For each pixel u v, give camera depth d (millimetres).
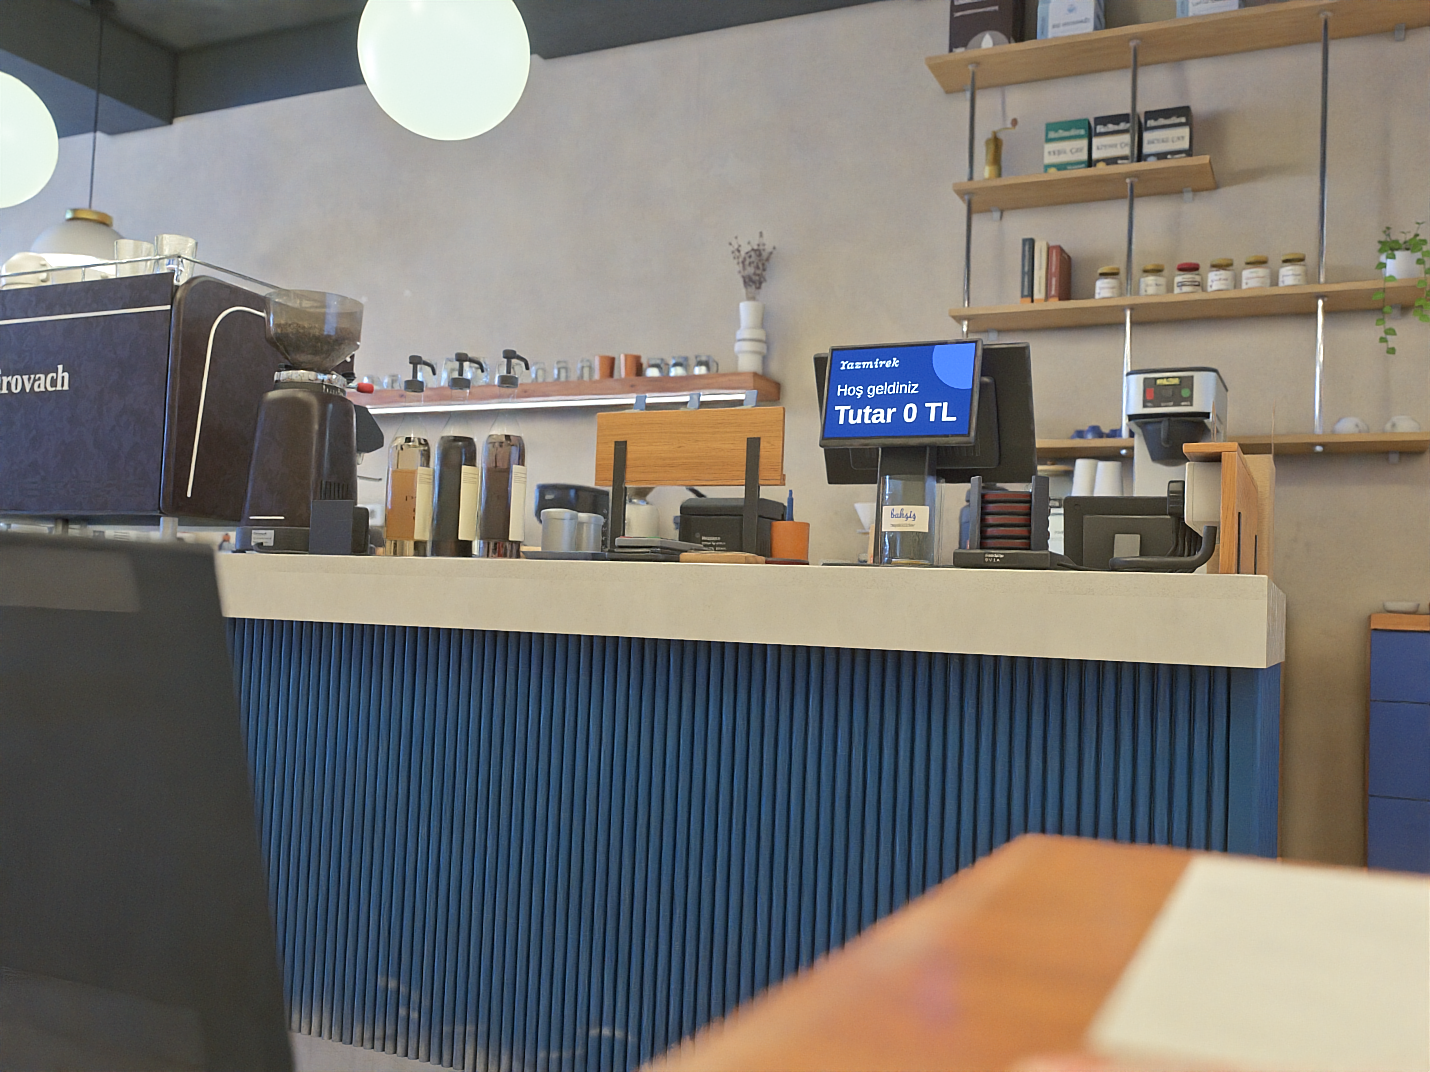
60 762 428
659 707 1915
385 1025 2102
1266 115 3838
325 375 2330
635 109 4777
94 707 444
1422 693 3277
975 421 2007
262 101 5586
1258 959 325
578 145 4875
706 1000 1857
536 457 4869
